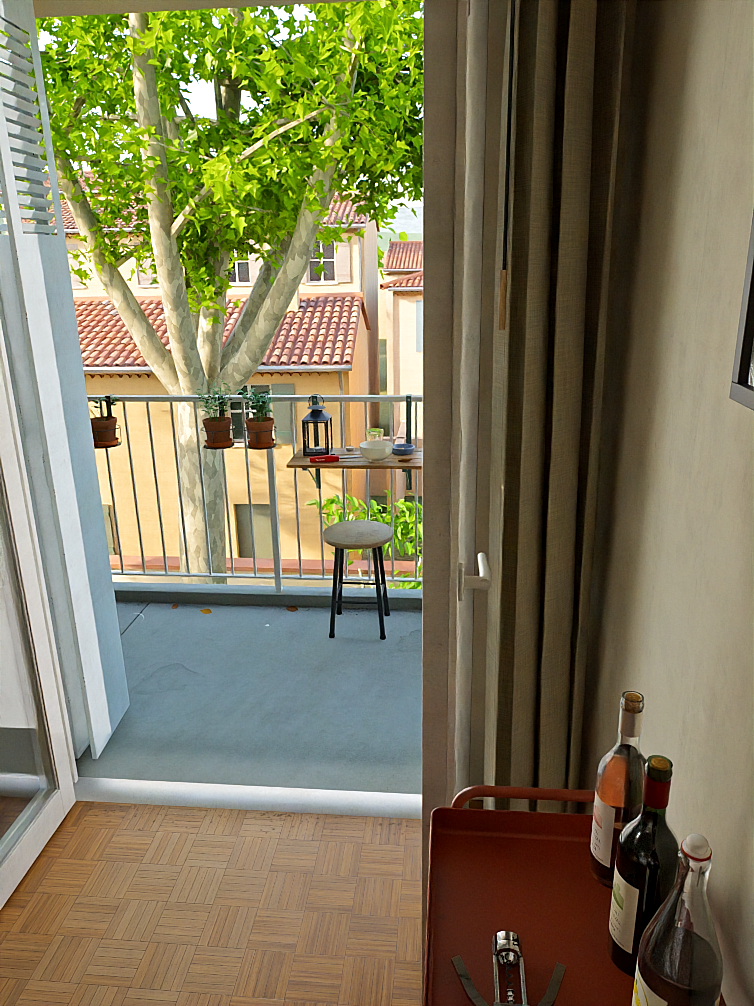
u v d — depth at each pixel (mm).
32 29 2051
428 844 1472
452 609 1289
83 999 1680
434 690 1363
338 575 3398
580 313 1515
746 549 928
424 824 1458
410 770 2410
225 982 1714
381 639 3236
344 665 3037
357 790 2324
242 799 2278
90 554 2408
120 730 2642
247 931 1843
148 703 2800
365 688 2873
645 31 1457
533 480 1591
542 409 1573
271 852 2088
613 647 1666
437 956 983
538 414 1558
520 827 1181
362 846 2103
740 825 934
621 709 1024
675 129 1250
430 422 1210
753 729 899
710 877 1037
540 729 1782
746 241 941
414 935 1825
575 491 1648
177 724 2671
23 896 1957
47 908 1919
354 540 3125
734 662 961
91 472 2421
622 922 937
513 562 1820
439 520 1260
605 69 1452
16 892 1969
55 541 2316
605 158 1497
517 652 1689
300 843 2118
